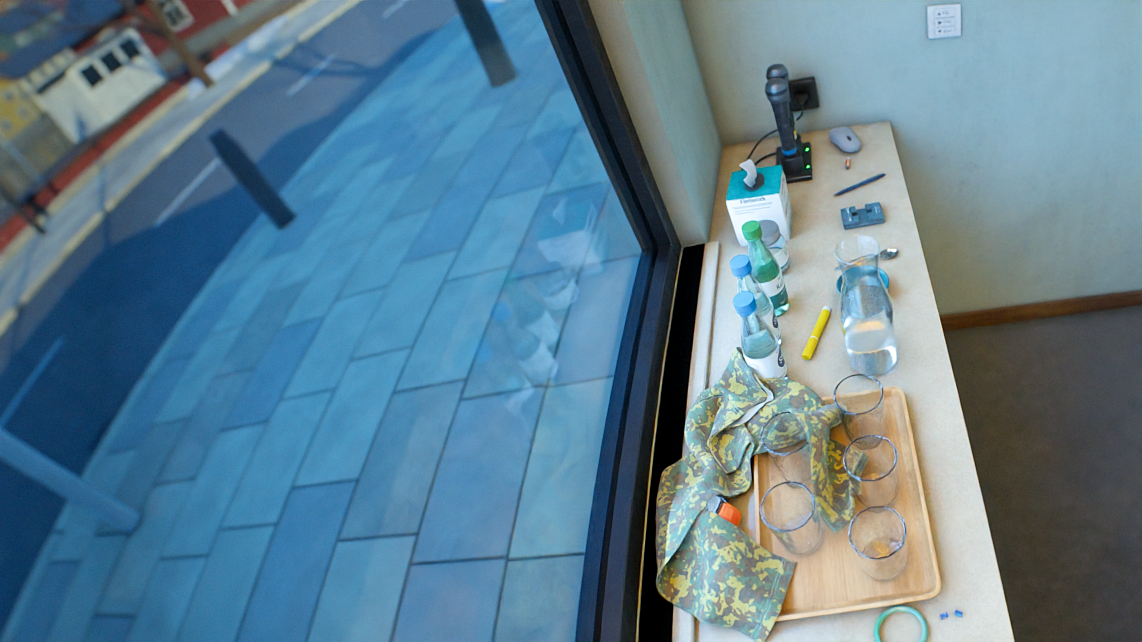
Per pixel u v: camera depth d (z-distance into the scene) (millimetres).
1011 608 1641
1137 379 2078
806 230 1304
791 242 1283
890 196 1356
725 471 938
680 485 909
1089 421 1990
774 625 798
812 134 1560
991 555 837
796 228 1311
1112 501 1809
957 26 1373
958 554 842
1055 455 1924
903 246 1245
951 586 814
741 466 939
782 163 1403
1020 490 1861
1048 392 2075
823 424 868
